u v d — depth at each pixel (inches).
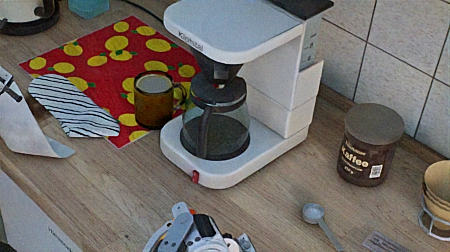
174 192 52.38
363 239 49.42
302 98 52.68
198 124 49.29
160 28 68.74
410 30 51.39
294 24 47.23
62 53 65.19
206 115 49.14
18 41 66.54
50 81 61.76
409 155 55.98
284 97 52.25
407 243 49.24
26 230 61.29
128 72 63.25
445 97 51.65
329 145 56.65
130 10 71.06
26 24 66.90
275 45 46.41
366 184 52.86
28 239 62.02
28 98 60.19
